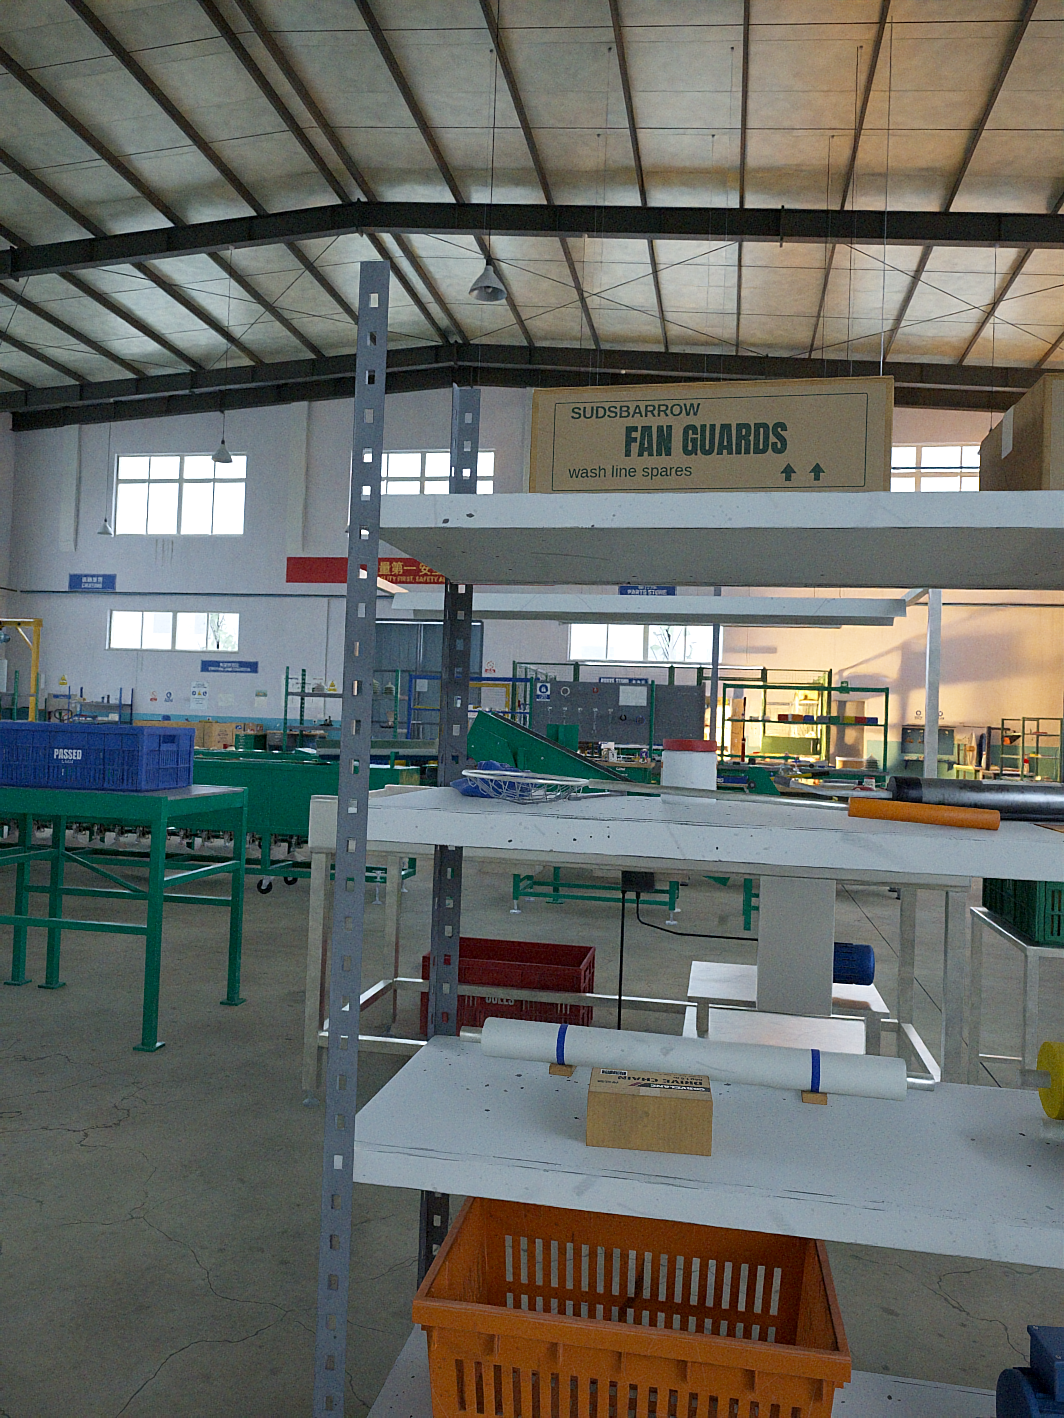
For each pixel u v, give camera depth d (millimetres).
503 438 23745
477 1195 1273
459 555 1540
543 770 6536
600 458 1354
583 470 1359
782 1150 1343
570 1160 1287
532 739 6554
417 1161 1289
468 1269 1569
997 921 3171
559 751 6520
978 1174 1290
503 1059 1670
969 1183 1263
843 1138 1391
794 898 2817
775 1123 1436
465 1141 1333
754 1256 1616
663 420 1338
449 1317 1330
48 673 25706
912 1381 1630
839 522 1217
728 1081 1553
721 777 7938
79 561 25637
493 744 6535
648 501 1259
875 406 1281
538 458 1372
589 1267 1654
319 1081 3117
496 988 3736
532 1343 1327
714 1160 1303
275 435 24776
